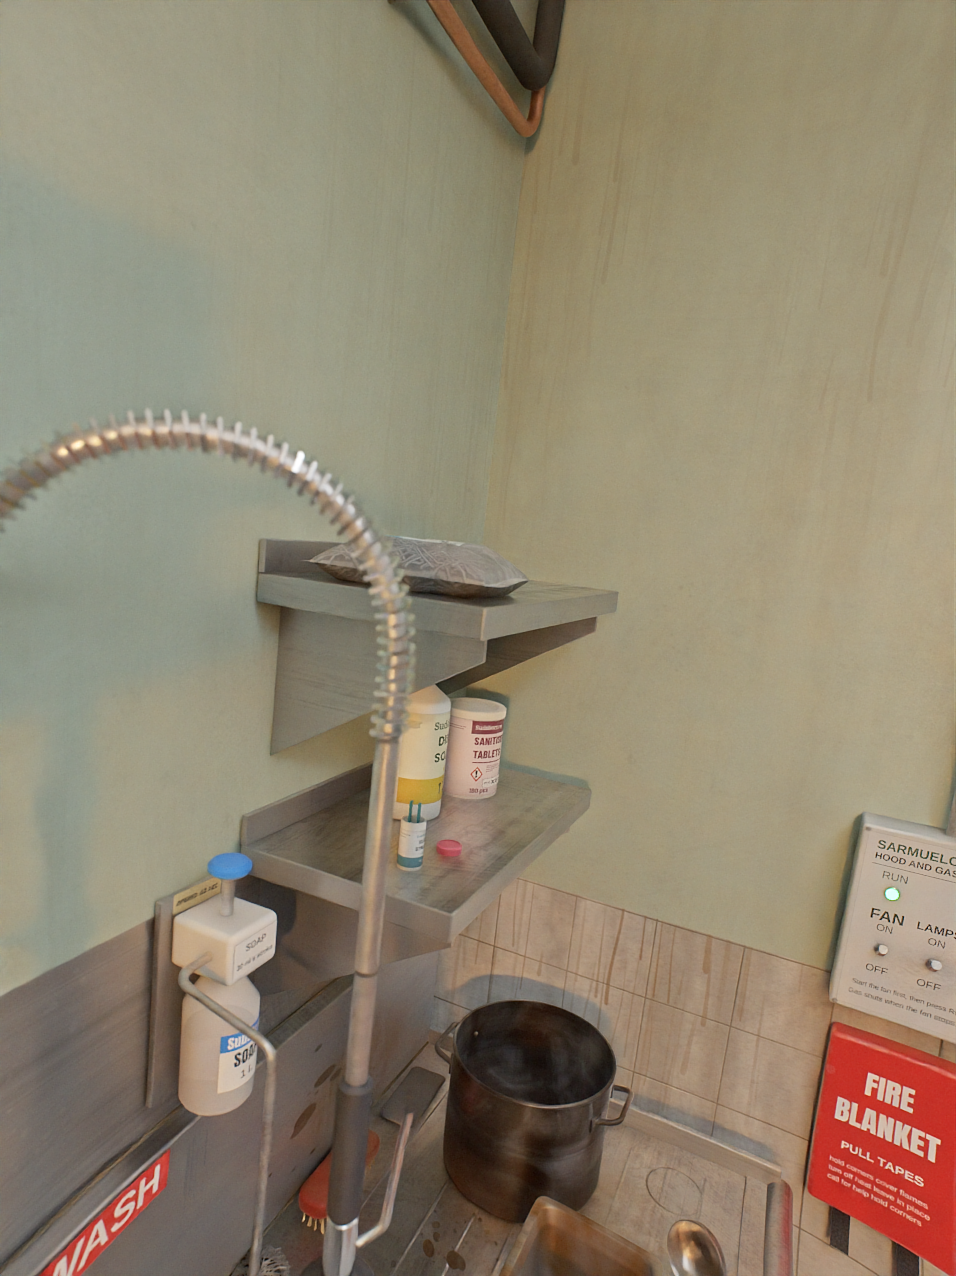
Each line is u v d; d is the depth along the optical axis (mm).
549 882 1529
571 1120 1183
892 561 1231
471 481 1427
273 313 900
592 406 1399
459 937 1625
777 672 1317
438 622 849
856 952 1245
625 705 1430
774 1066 1387
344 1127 680
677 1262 1170
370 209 1030
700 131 1282
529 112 1330
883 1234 1309
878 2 1184
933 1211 1274
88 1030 828
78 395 697
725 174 1273
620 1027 1499
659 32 1296
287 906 1036
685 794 1402
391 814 647
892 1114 1278
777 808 1340
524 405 1451
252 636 958
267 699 1003
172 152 746
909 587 1225
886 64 1181
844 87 1201
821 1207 1381
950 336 1171
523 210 1414
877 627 1249
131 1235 899
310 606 916
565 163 1375
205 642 888
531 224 1411
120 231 709
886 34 1180
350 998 1264
